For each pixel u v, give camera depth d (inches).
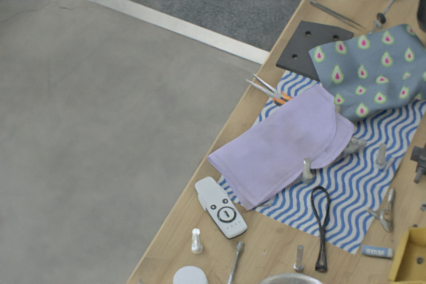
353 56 77.76
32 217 113.46
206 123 119.64
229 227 70.06
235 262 68.94
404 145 74.01
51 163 117.29
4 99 122.51
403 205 71.35
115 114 120.76
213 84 122.71
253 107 76.34
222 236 70.48
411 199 71.59
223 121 119.72
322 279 68.44
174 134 118.94
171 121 119.96
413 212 71.01
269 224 70.88
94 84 123.29
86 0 130.71
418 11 79.38
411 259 68.85
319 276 68.57
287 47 78.75
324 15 81.02
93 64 124.97
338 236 70.13
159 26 127.83
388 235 70.09
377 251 68.82
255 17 128.23
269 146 73.90
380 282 68.17
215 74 123.52
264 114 75.89
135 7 129.62
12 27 128.66
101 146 118.35
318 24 79.91
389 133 74.61
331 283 68.26
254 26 127.44
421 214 70.90
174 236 70.60
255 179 72.55
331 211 71.22
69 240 111.73
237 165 72.77
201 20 128.24
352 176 72.71
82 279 109.09
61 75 124.21
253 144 73.57
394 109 75.77
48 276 109.40
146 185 115.27
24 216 113.56
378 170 72.80
